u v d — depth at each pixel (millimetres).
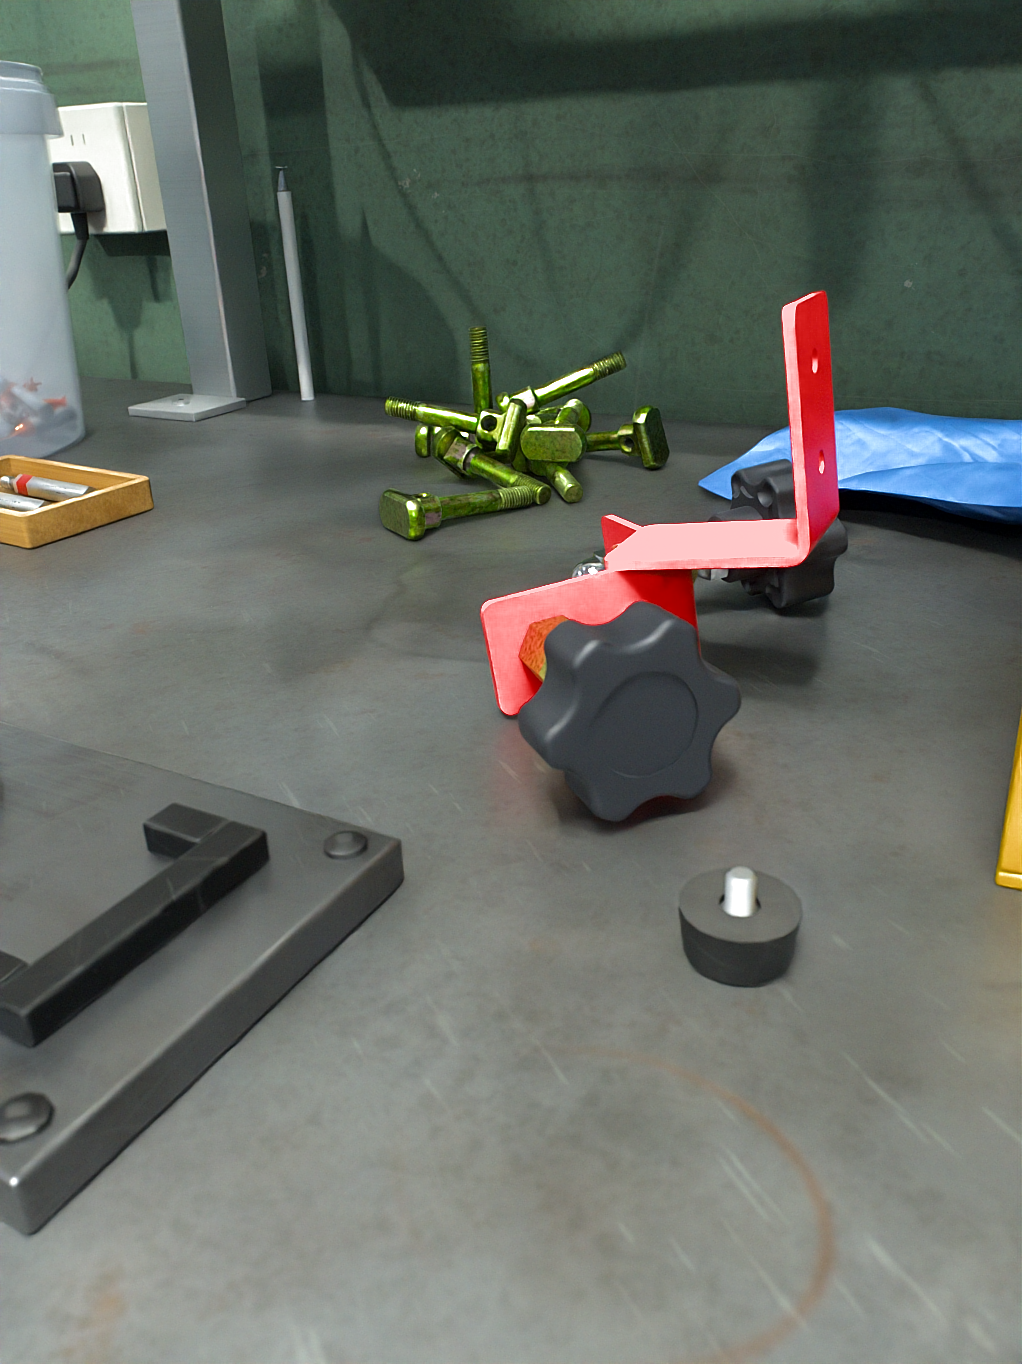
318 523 496
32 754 281
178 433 682
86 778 269
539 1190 170
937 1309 150
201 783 264
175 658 364
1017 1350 145
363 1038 202
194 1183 174
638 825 262
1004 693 317
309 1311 154
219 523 503
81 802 259
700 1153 175
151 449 645
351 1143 180
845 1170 171
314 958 218
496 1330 150
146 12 666
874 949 218
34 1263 162
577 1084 190
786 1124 180
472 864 250
